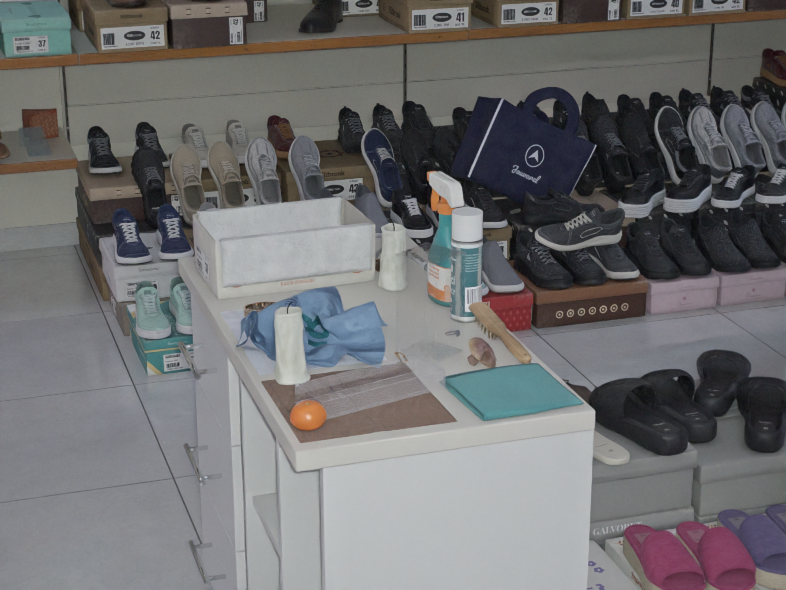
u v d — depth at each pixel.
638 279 4.859
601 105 5.639
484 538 2.402
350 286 2.901
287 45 4.905
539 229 4.828
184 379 4.444
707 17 5.310
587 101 5.753
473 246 2.679
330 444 2.276
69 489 3.818
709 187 5.268
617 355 4.599
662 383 3.332
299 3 5.533
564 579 2.472
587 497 2.435
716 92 5.889
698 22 5.306
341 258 2.882
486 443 2.344
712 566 2.913
